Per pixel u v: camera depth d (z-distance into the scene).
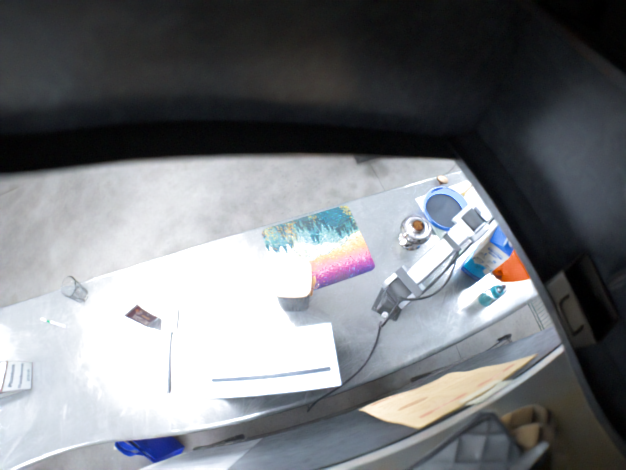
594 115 0.291
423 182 1.273
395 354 0.972
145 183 2.290
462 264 1.119
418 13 0.276
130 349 0.924
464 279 1.093
